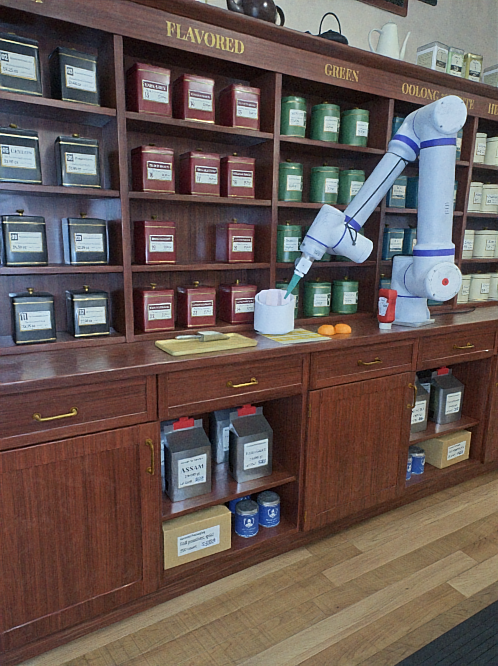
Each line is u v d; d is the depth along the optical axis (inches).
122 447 56.37
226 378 62.19
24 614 54.05
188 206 73.63
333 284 87.19
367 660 57.62
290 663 56.95
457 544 79.41
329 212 69.03
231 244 71.63
